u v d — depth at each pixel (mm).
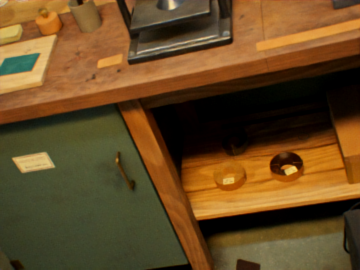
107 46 1562
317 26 1354
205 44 1403
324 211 2061
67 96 1437
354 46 1295
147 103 1498
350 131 1778
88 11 1602
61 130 1557
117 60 1489
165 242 1867
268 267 1957
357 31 1296
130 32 1496
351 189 1782
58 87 1479
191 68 1376
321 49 1304
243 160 2001
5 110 1472
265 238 2046
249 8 1498
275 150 1993
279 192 1851
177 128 2123
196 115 2195
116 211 1774
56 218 1809
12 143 1598
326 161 1892
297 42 1325
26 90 1510
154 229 1825
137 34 1505
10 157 1635
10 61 1608
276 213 2113
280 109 2140
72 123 1538
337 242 1955
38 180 1695
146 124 1534
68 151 1609
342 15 1357
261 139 2052
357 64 1387
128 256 1927
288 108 2132
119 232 1843
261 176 1923
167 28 1483
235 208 1853
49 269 1994
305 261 1935
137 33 1505
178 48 1417
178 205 1750
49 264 1975
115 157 1616
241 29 1437
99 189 1710
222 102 2217
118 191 1712
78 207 1769
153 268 2089
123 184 1690
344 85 2138
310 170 1882
